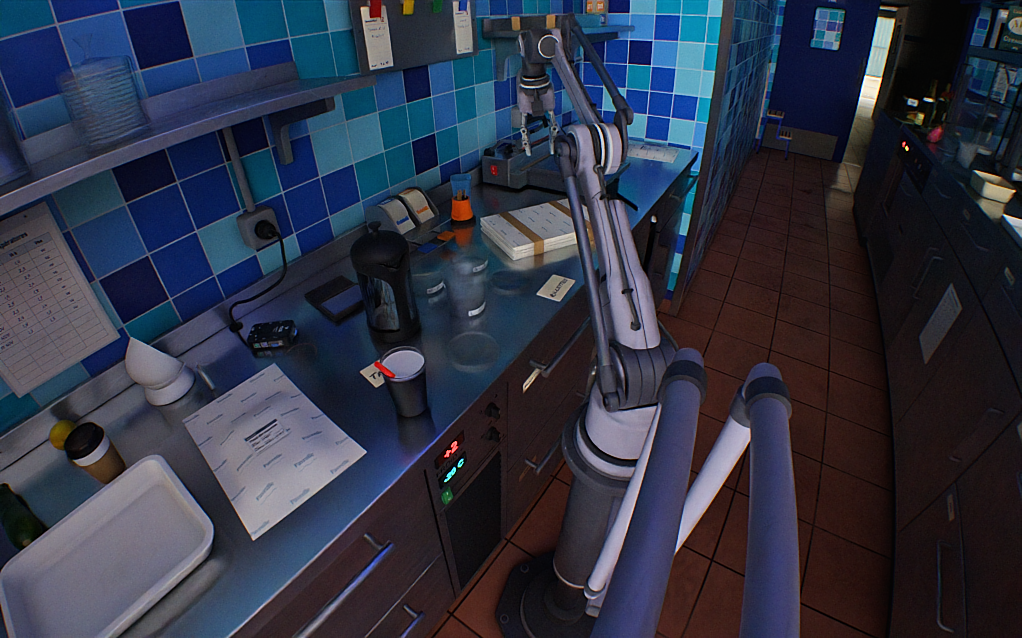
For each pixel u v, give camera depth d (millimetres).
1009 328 738
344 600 510
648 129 1784
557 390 1080
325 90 650
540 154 1505
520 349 767
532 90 838
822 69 3689
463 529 908
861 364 1683
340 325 878
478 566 1099
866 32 3212
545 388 997
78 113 576
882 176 2261
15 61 476
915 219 1587
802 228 2827
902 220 1765
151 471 574
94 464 526
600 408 520
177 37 655
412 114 1167
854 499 1185
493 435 805
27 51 484
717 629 975
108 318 713
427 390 706
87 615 403
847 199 3216
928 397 1073
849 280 2234
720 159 1960
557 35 683
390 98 1088
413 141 1205
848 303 2059
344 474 583
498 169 1401
